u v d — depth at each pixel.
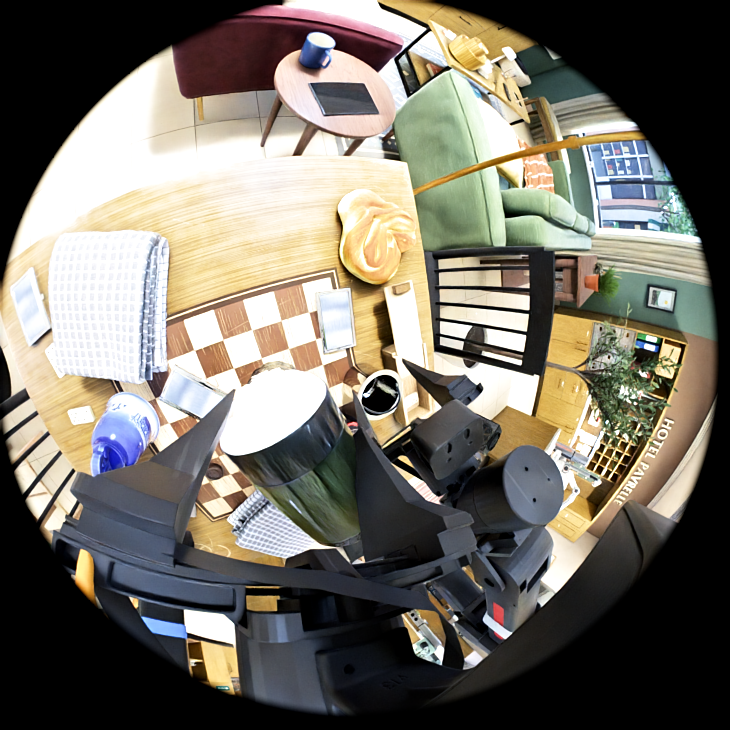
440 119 0.610
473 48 0.454
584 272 0.985
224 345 0.288
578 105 0.939
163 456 0.053
